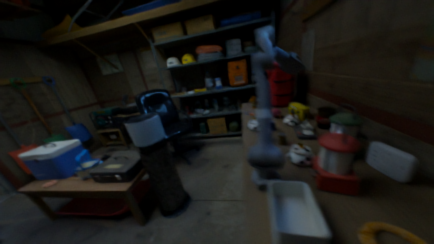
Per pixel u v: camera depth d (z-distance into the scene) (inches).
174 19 87.41
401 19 18.93
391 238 12.59
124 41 102.43
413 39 17.80
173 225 48.48
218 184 62.44
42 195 51.60
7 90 76.70
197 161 81.02
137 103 76.44
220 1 74.05
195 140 106.47
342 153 15.63
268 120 19.19
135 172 47.66
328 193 17.47
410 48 18.20
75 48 107.60
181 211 52.07
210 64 100.45
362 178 18.68
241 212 48.96
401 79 19.57
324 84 38.14
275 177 20.03
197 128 118.03
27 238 52.62
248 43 84.34
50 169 52.29
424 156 17.86
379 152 18.77
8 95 76.87
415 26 17.48
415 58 17.78
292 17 55.49
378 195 16.28
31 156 50.58
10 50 78.97
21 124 80.31
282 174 21.49
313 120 36.90
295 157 22.32
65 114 100.42
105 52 107.57
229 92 106.46
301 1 46.85
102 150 116.34
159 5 74.11
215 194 57.71
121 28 87.41
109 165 48.94
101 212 57.59
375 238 12.76
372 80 23.96
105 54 108.01
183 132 74.96
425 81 17.02
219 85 90.44
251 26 78.12
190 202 56.03
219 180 64.58
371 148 19.80
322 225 12.50
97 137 120.34
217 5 78.13
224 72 101.27
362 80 25.95
